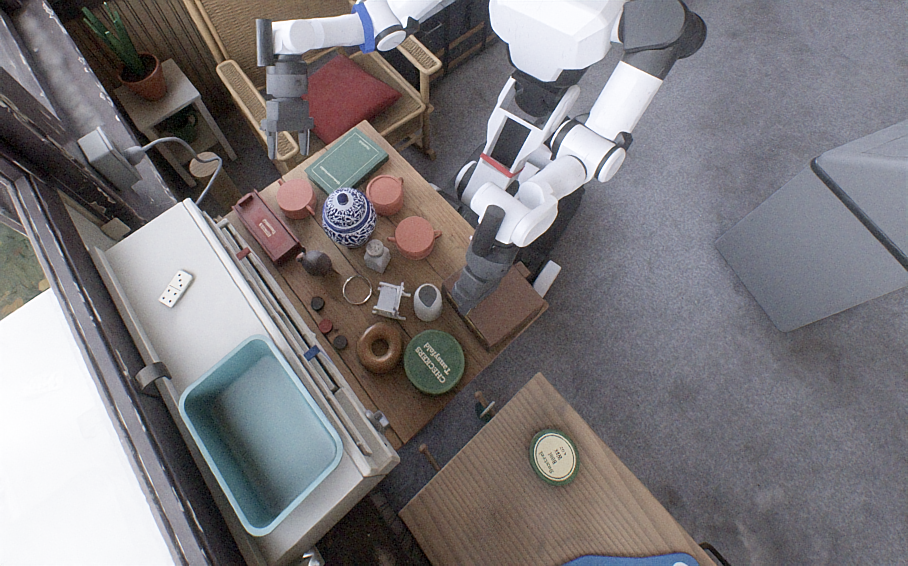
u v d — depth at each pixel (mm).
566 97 1331
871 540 1480
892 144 1332
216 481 569
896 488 1540
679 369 1744
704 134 2227
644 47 945
